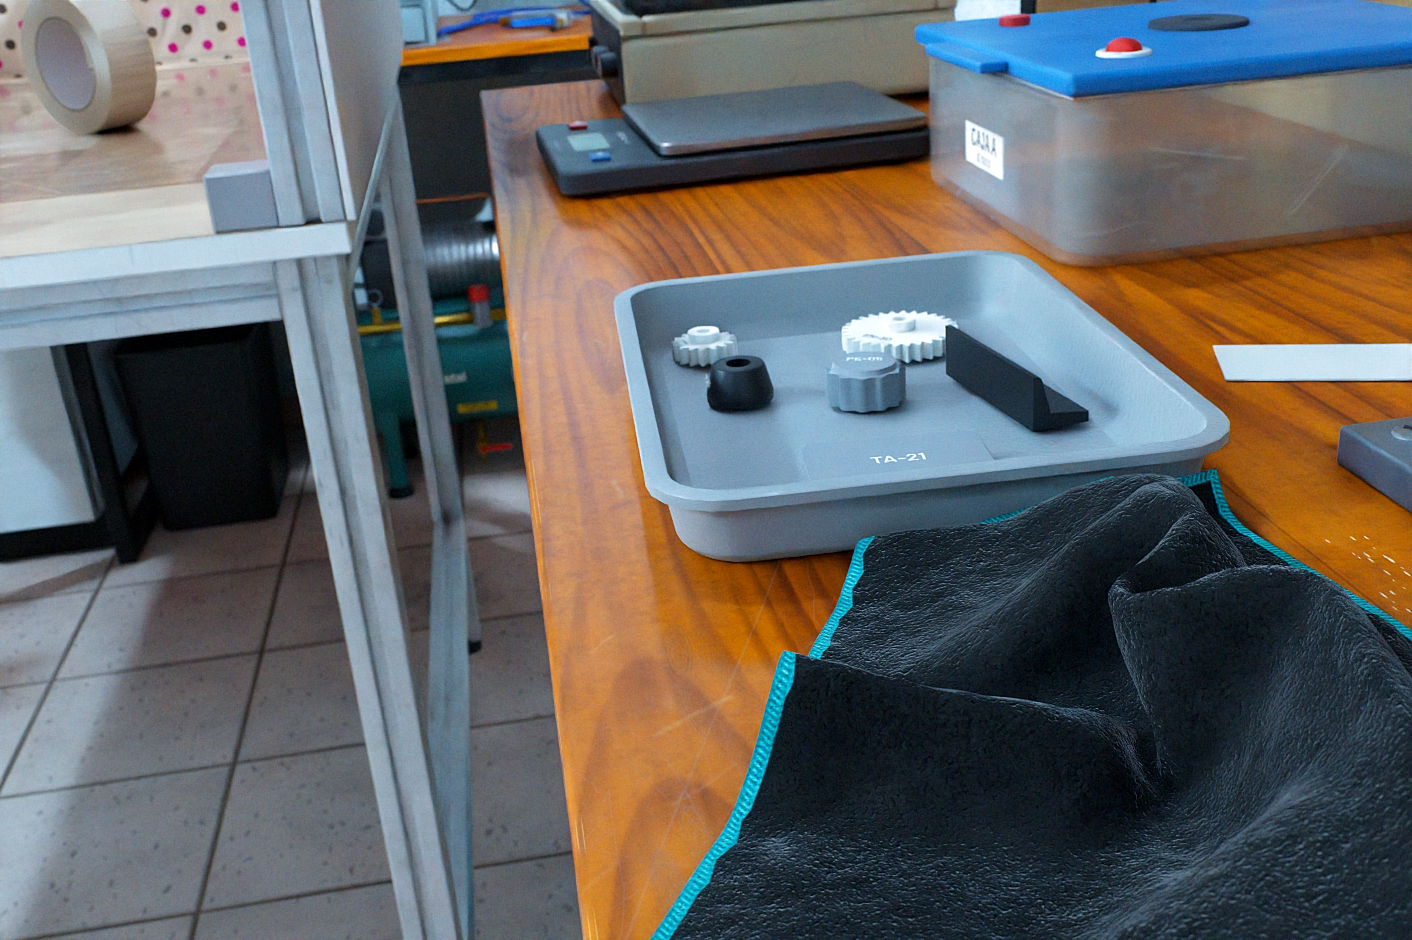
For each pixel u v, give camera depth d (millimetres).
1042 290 593
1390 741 252
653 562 445
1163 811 311
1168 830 305
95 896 1672
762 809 319
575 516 481
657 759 348
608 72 1169
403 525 2568
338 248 905
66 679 2148
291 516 2639
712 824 323
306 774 1871
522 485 2696
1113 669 350
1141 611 318
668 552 451
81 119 1299
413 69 2275
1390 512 441
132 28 1272
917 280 641
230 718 2010
